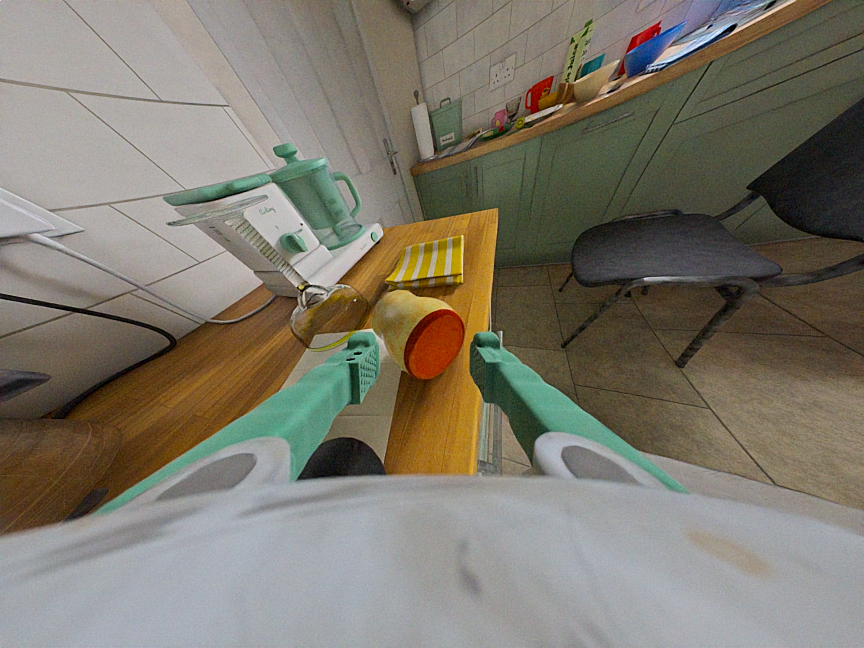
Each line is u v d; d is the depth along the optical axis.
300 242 0.307
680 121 0.946
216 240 0.305
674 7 1.096
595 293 1.286
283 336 0.318
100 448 0.215
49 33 0.338
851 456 0.711
